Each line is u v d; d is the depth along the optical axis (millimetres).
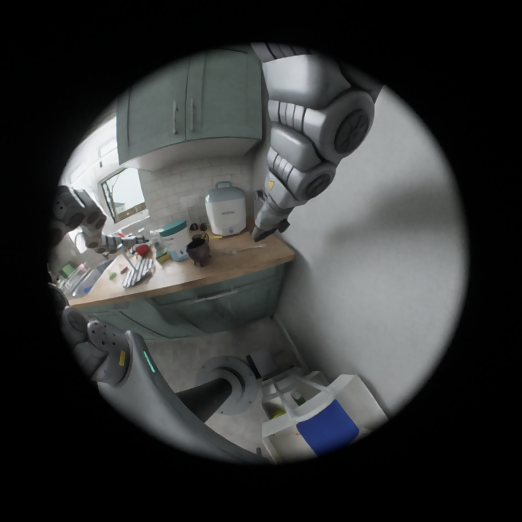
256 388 406
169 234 299
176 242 327
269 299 631
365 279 183
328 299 319
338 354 251
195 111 144
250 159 599
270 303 678
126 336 113
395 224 97
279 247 445
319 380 272
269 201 172
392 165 58
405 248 84
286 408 107
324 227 287
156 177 402
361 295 194
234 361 591
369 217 149
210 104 144
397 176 60
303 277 450
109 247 198
